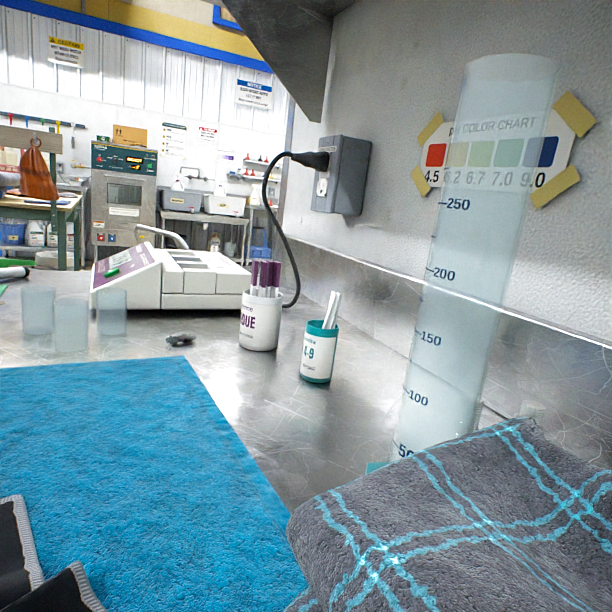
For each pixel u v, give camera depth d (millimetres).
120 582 189
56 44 4562
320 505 183
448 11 509
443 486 195
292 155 635
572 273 374
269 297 507
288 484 275
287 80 749
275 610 185
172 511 234
